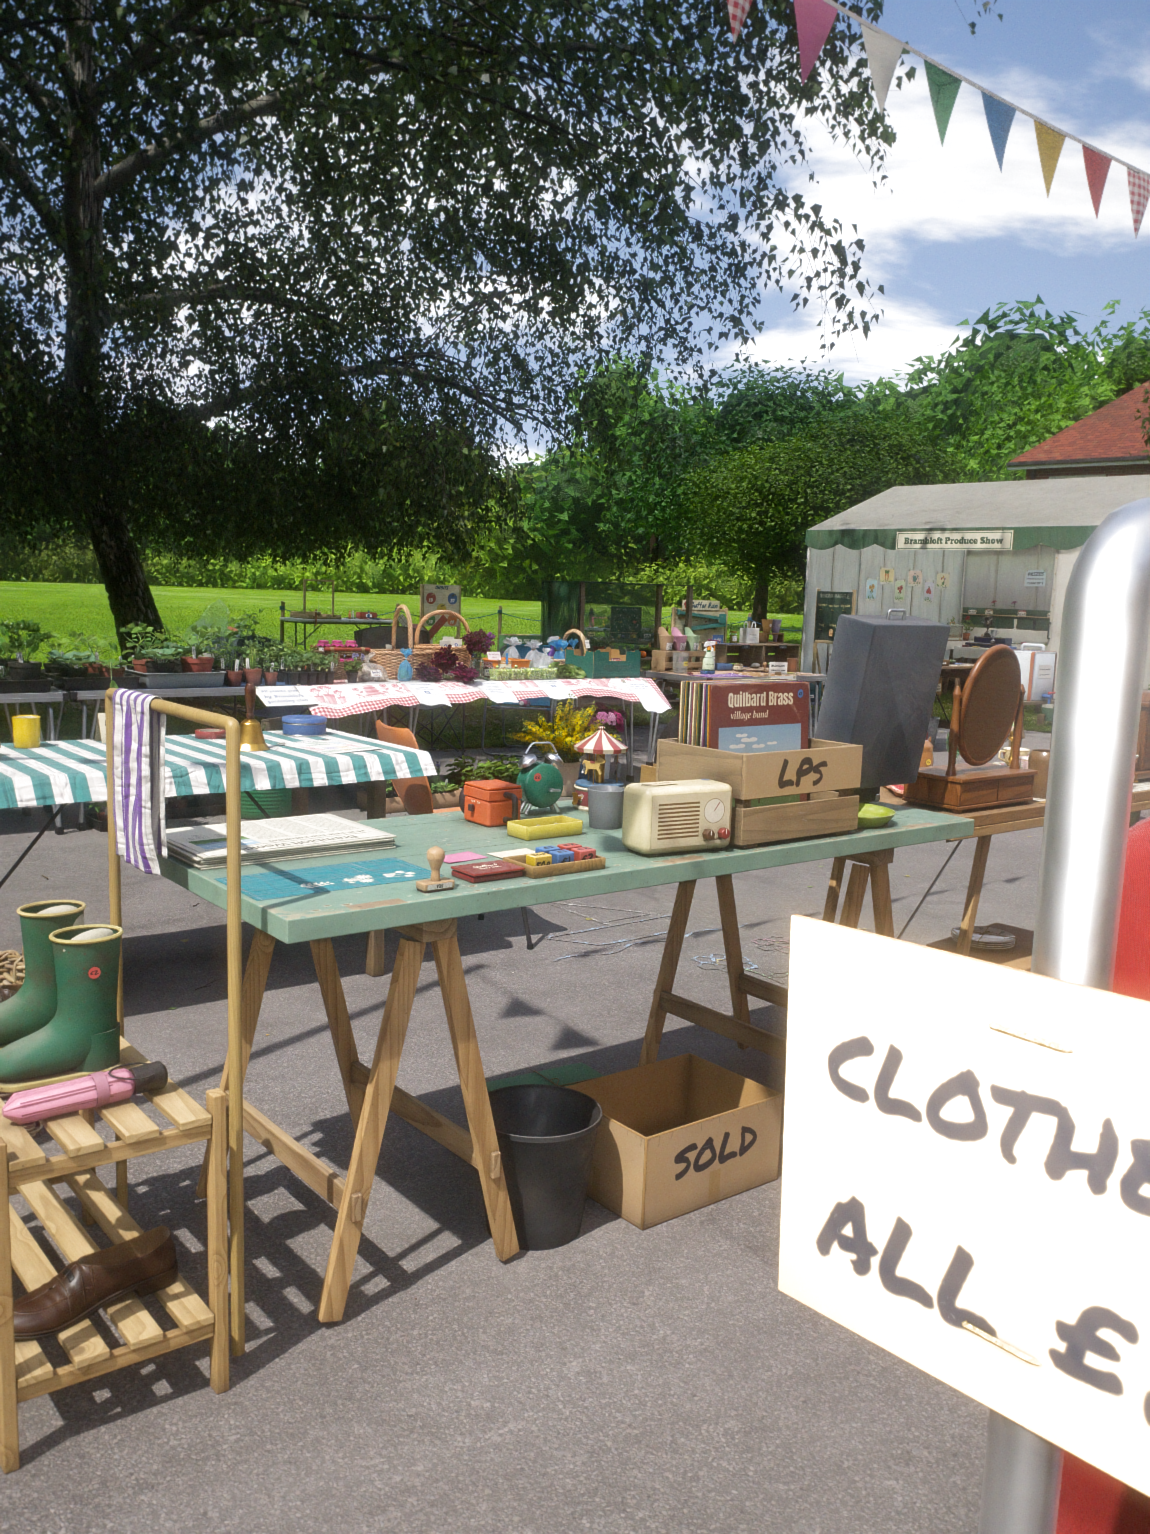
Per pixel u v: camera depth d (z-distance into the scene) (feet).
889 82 12.205
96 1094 6.305
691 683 8.953
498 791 9.048
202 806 22.172
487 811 9.033
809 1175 1.565
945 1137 1.401
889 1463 6.220
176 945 14.501
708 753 8.725
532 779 9.514
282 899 6.842
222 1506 5.777
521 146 28.816
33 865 18.156
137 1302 6.575
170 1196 8.653
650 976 13.955
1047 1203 1.305
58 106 28.002
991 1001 1.343
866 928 16.276
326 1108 10.186
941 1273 1.417
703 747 8.766
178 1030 11.807
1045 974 1.310
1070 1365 1.296
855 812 9.243
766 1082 11.042
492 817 9.047
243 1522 5.684
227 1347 6.562
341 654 24.665
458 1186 8.946
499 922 15.968
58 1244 7.158
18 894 16.515
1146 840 2.607
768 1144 9.092
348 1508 5.795
